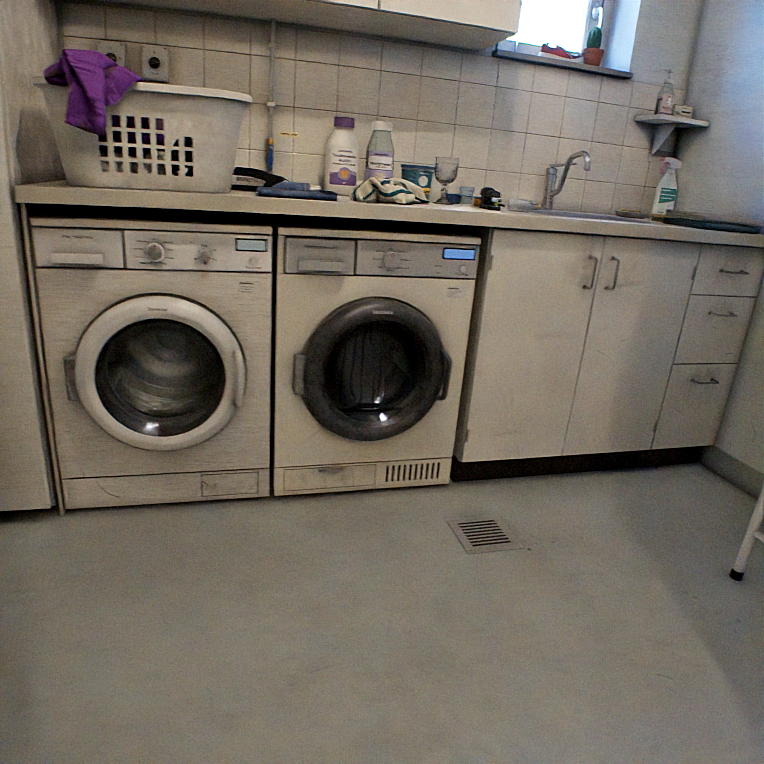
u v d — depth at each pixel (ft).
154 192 4.562
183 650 4.041
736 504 6.631
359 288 5.442
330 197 5.062
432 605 4.695
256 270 5.121
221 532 5.404
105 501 5.521
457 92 6.857
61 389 5.040
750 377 6.841
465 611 4.655
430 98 6.801
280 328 5.377
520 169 7.403
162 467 5.548
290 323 5.385
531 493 6.549
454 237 5.507
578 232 5.681
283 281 5.231
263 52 6.169
